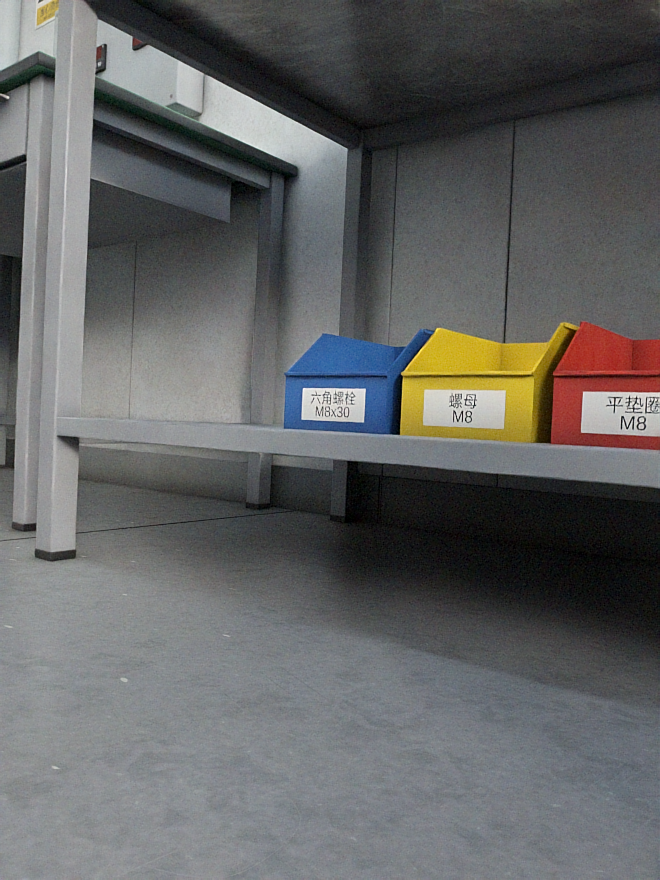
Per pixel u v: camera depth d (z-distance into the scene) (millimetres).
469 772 453
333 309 1655
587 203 1304
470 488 1437
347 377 848
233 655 655
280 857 355
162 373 2020
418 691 588
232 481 1843
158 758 452
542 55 1188
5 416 2417
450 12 1076
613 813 410
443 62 1228
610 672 654
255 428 808
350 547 1246
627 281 1260
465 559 1182
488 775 450
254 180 1644
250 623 760
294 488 1716
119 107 1362
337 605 851
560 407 693
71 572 955
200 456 1921
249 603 841
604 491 1281
